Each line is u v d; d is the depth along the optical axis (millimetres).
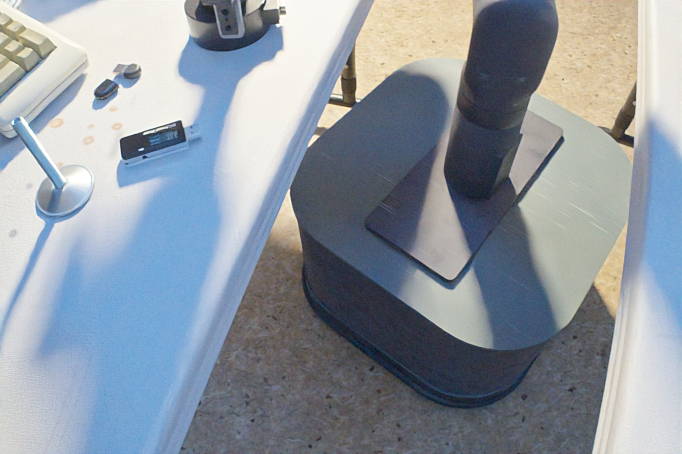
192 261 360
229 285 360
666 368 310
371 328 860
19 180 403
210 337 346
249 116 431
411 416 898
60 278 354
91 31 507
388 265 719
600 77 1346
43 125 436
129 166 404
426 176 785
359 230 749
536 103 878
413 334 756
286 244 1088
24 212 386
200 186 394
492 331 665
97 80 464
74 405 306
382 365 931
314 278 889
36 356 323
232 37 454
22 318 338
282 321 998
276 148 412
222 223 376
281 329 990
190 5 465
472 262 718
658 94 443
